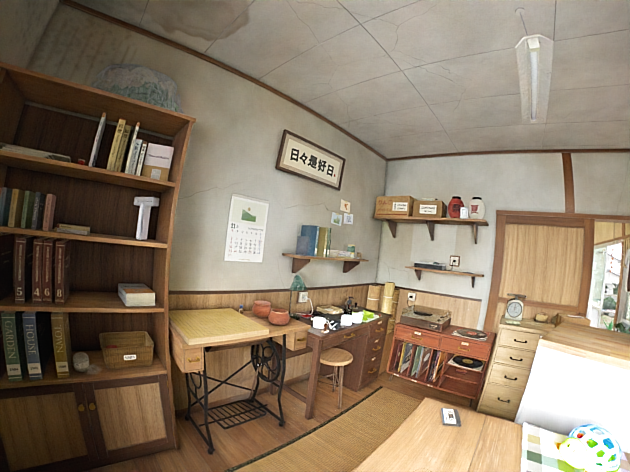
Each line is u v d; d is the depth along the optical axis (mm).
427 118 1880
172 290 1334
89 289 963
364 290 2814
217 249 1548
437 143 2312
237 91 1534
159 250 1149
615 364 542
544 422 724
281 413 1479
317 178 2144
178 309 1359
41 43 632
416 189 2746
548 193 1762
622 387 498
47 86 590
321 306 2239
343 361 1769
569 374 696
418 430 617
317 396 1907
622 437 442
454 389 1818
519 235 1929
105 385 789
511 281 1943
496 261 2056
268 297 1861
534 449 435
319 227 2053
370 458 504
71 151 849
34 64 636
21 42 505
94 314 977
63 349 684
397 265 2828
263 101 1699
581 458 313
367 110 1941
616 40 562
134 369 937
